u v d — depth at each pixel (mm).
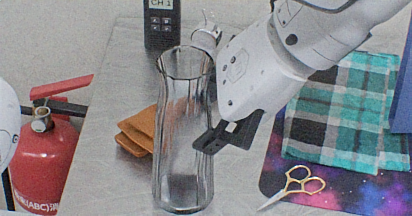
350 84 1233
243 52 912
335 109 1187
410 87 1083
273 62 863
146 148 1083
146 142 1092
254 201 1057
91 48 1428
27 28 1413
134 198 1057
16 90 1502
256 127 899
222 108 910
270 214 1040
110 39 1326
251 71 886
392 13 797
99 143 1135
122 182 1078
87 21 1394
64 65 1456
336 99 1205
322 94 1213
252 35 911
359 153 1116
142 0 1358
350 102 1200
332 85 1230
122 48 1307
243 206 1050
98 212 1036
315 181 1085
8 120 589
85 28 1403
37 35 1421
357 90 1222
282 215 1039
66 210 1037
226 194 1066
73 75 1468
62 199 1052
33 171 1397
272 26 885
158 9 1251
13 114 597
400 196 1065
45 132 1522
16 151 1410
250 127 896
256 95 877
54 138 1413
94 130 1156
